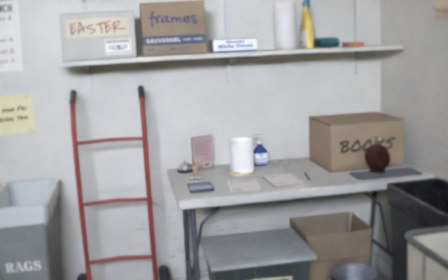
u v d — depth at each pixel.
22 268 2.392
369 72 3.029
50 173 2.834
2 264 2.373
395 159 2.711
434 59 2.477
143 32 2.510
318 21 2.927
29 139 2.785
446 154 2.442
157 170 2.927
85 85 2.784
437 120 2.497
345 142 2.643
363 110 3.063
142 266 3.011
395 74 2.868
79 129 2.819
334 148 2.638
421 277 1.623
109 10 2.737
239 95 2.928
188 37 2.544
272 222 3.092
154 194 2.948
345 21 2.953
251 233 2.903
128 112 2.846
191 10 2.523
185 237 2.893
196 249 2.474
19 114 2.752
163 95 2.861
